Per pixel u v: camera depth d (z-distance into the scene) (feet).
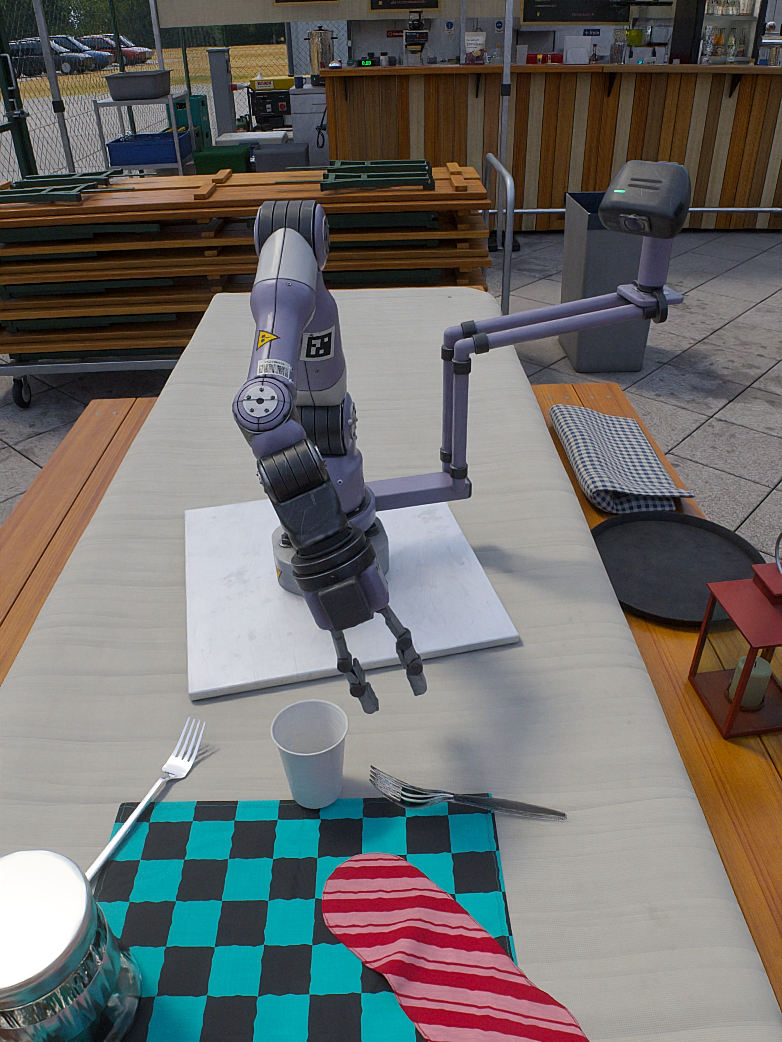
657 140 17.328
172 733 2.606
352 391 4.914
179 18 22.878
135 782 2.438
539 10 22.640
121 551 3.464
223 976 1.925
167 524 3.672
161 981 1.914
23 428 10.343
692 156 17.527
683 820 2.255
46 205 9.647
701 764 3.627
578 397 7.102
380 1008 1.855
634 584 4.758
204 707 2.704
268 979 1.918
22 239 9.797
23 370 10.426
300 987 1.900
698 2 20.643
